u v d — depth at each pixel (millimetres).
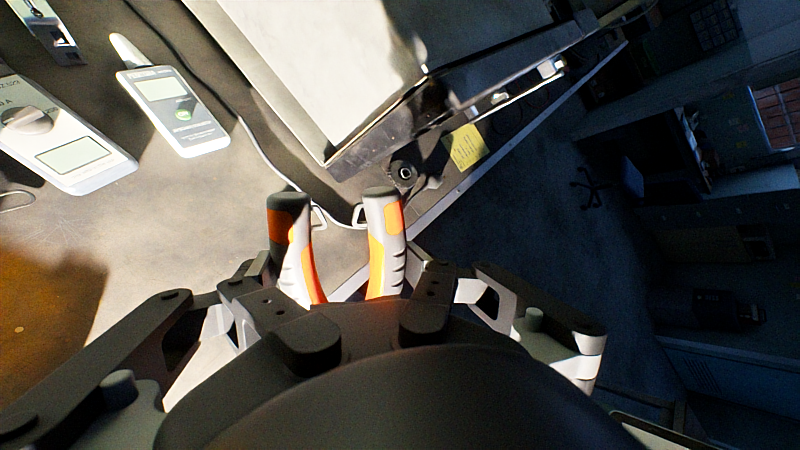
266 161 397
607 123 2806
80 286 280
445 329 71
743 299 3205
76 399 53
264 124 410
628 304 3139
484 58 253
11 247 261
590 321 80
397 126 273
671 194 2346
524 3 357
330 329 65
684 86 2467
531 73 915
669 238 3920
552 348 80
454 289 123
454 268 121
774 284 3175
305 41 300
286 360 62
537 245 2349
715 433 3221
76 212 288
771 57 2033
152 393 62
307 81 343
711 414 3374
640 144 3754
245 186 381
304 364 58
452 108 223
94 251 290
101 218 298
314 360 58
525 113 844
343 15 249
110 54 327
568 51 1039
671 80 2832
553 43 347
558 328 82
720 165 3261
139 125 330
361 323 81
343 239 445
